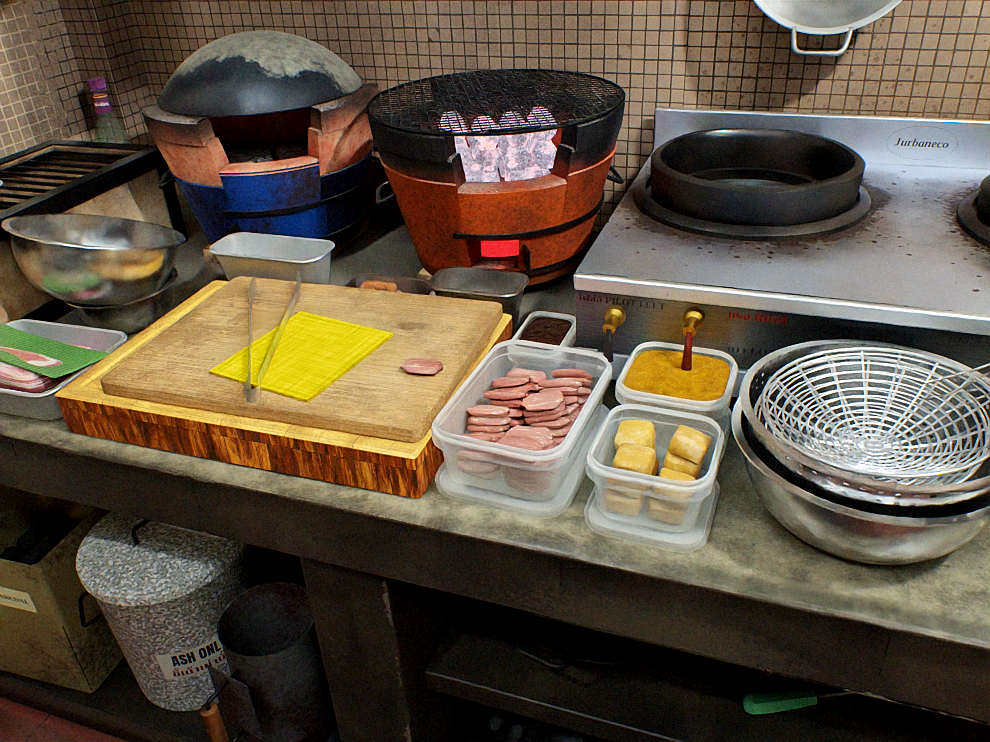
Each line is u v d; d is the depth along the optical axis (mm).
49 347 1232
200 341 1162
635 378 1036
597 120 1246
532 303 1399
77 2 1684
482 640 1279
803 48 1368
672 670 1215
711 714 1150
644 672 1214
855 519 781
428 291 1321
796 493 799
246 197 1431
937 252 1080
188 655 1489
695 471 917
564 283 1458
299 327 1173
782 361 959
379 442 972
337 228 1545
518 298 1258
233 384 1060
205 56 1416
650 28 1432
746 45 1394
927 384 944
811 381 912
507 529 930
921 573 844
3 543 1665
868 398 984
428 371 1047
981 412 847
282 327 1158
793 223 1148
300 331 1162
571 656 1127
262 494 1012
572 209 1322
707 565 868
